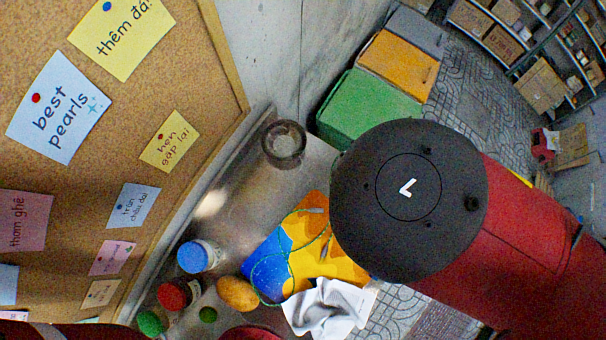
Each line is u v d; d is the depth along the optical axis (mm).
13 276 70
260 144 554
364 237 87
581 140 911
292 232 496
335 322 429
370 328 1095
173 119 249
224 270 473
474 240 66
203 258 383
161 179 292
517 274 52
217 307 448
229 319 440
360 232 88
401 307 1125
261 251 484
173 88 221
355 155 96
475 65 1653
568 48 747
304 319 409
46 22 56
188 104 261
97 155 165
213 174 474
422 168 76
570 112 1042
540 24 977
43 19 52
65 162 128
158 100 210
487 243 63
